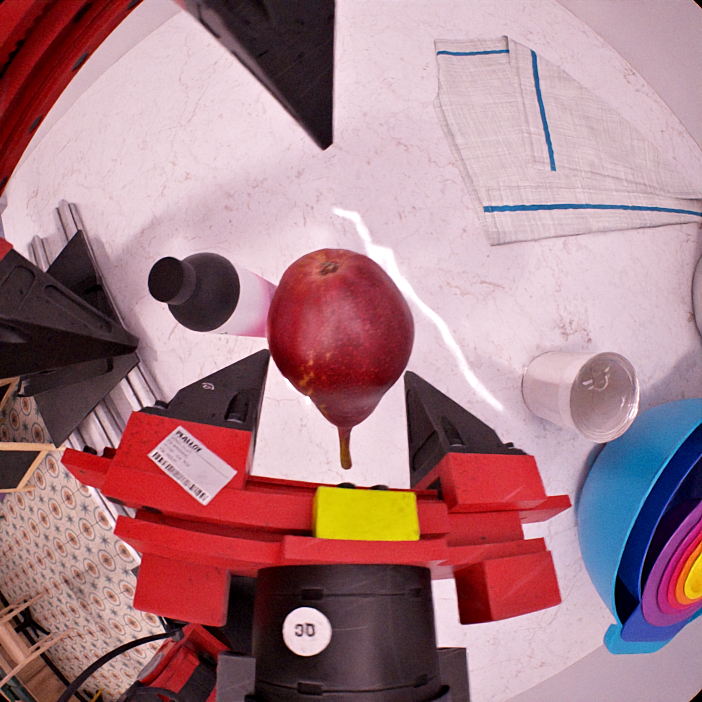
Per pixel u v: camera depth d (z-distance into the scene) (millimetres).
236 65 387
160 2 362
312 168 372
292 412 373
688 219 303
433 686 62
